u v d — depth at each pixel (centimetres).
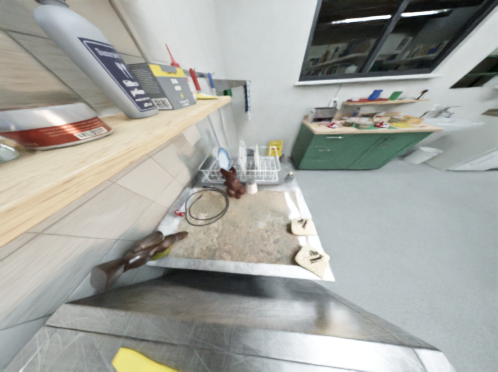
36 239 19.2
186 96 31.1
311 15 92.8
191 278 35.6
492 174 166.1
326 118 141.6
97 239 26.5
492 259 92.9
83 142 12.8
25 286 18.3
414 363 12.7
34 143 11.1
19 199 6.5
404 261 94.7
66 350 14.4
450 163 169.4
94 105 25.6
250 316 17.4
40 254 19.6
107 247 28.3
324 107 143.0
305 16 93.3
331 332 15.0
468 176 165.4
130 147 12.0
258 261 36.1
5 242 6.1
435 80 121.9
